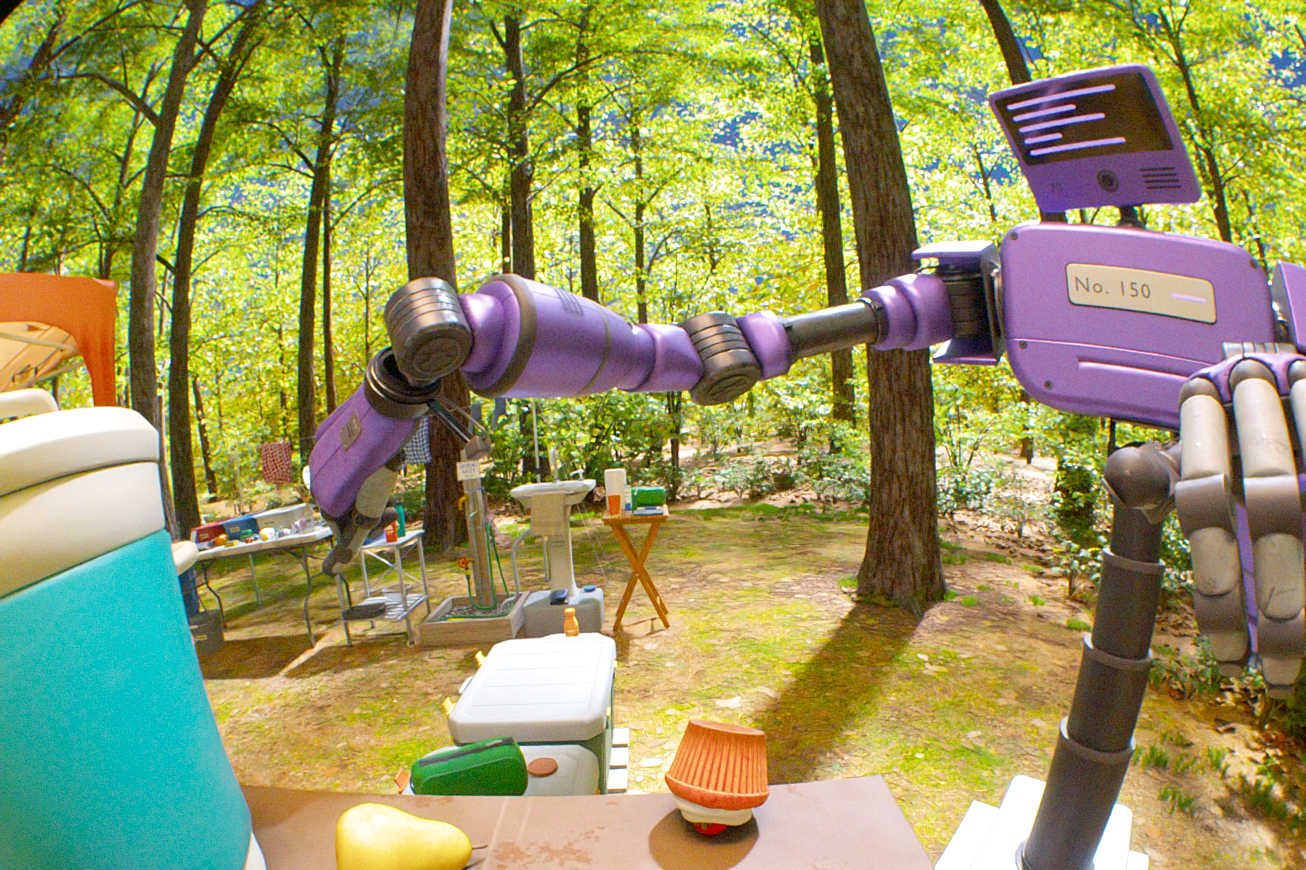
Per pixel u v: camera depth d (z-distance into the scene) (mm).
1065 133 516
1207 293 479
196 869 240
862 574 3806
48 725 154
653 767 2057
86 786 173
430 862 336
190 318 22159
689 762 391
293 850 376
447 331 484
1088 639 898
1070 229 603
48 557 152
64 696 163
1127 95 364
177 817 233
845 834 395
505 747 1065
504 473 10200
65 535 162
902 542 3561
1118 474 195
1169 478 198
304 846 382
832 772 1959
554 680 1640
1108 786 863
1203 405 183
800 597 3880
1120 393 657
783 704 2462
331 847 384
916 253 800
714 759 385
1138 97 351
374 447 579
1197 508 173
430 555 5922
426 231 5017
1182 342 548
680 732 2284
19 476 128
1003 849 1109
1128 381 640
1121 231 544
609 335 625
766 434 25667
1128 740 846
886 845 379
